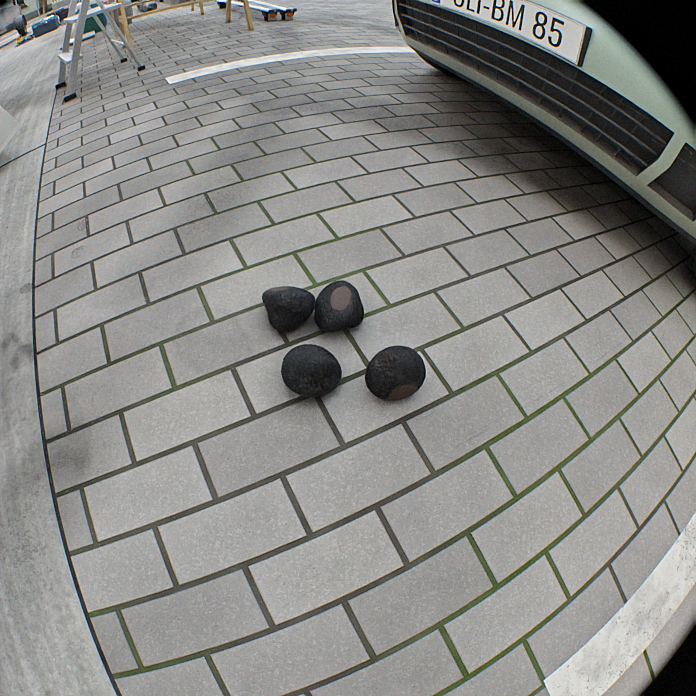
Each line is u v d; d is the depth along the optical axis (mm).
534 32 584
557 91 684
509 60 729
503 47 731
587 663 410
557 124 743
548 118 756
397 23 1133
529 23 576
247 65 1518
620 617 439
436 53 970
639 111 510
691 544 473
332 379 636
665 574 457
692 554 462
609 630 431
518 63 728
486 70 849
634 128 543
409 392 633
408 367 603
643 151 573
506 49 727
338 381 649
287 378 635
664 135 491
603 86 540
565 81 639
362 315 711
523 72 737
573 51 528
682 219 583
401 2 959
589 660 412
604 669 396
